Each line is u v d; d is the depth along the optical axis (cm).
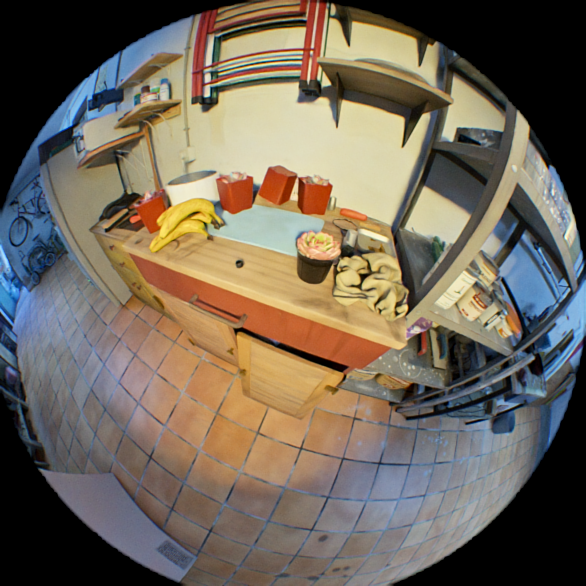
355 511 48.3
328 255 26.3
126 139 38.4
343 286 29.6
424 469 58.8
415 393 91.0
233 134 47.5
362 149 40.5
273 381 66.9
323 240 28.6
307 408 72.2
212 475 60.6
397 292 29.5
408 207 44.4
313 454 73.8
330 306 29.6
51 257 146.3
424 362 58.9
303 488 60.7
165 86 22.6
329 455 73.5
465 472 44.0
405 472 60.8
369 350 32.3
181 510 39.9
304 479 64.3
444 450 64.0
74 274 137.0
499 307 22.7
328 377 51.9
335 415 88.2
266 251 37.3
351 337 31.1
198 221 38.7
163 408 79.2
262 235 40.4
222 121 43.3
